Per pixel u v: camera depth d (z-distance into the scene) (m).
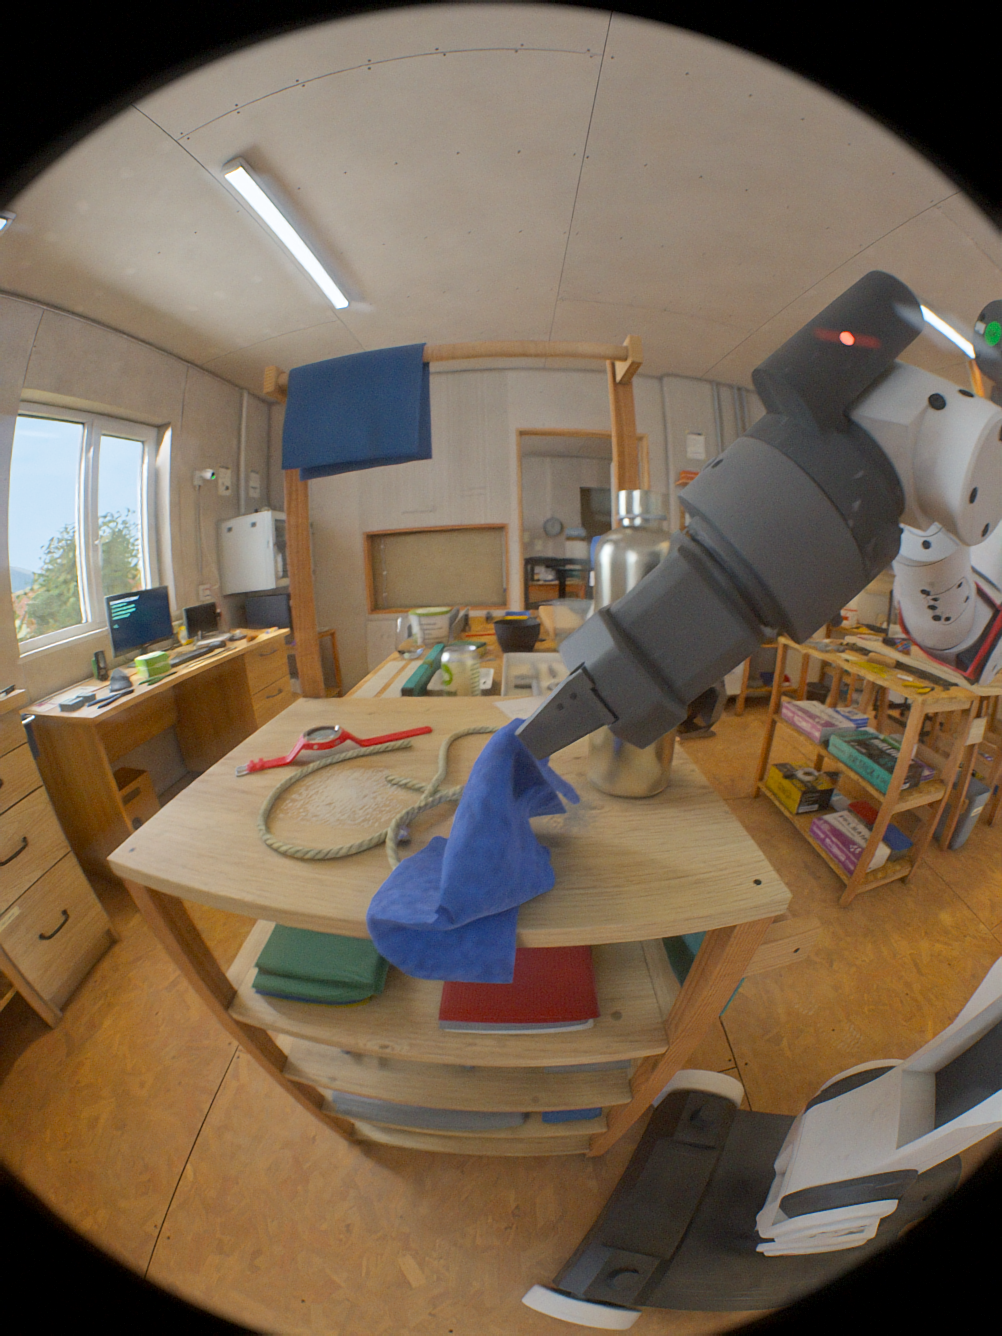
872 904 0.964
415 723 0.554
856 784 1.712
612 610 0.161
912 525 0.119
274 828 0.323
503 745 0.233
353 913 0.239
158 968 0.847
